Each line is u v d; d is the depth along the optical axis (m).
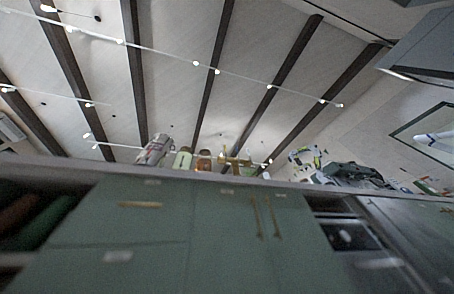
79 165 0.517
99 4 1.793
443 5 1.029
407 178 2.080
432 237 0.715
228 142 3.844
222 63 2.379
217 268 0.394
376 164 2.461
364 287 0.476
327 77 2.656
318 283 0.430
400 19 1.372
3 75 2.303
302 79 2.658
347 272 0.499
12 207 0.425
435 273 0.555
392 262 0.531
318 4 1.611
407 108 2.253
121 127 3.265
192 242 0.427
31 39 2.012
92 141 3.284
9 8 1.631
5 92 2.374
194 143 3.545
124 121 3.145
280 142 3.962
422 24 1.123
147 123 3.221
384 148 2.409
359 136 2.819
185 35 2.073
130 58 2.101
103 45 2.108
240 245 0.456
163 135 1.130
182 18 1.934
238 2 1.849
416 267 0.569
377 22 1.570
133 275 0.340
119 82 2.517
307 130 3.669
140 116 2.865
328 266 0.478
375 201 0.829
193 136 3.604
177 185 0.569
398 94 2.398
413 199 0.993
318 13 1.839
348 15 1.630
